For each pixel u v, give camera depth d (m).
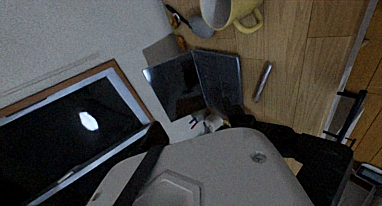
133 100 0.739
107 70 0.626
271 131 0.082
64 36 0.433
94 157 0.749
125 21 0.500
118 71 0.539
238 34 0.322
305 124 0.307
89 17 0.447
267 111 0.383
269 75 0.314
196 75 0.565
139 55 0.566
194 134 0.915
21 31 0.386
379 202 0.773
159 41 0.586
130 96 0.723
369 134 0.779
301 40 0.227
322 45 0.209
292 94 0.293
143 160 0.074
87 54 0.478
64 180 0.676
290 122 0.338
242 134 0.064
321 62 0.221
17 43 0.390
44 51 0.422
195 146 0.069
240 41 0.329
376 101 0.683
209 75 0.509
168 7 0.490
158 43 0.587
